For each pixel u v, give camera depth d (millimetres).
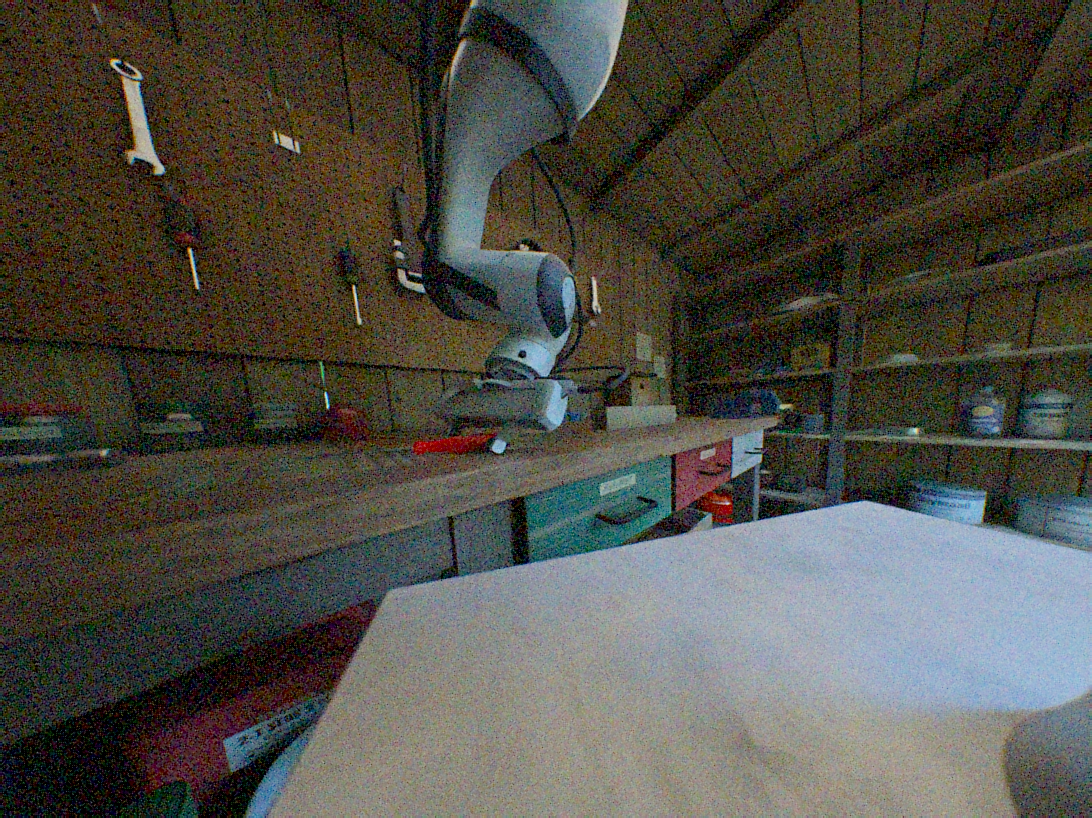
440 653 98
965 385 1071
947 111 899
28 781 409
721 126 883
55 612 102
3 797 370
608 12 180
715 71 733
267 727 374
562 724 75
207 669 374
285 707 384
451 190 252
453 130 226
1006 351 834
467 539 251
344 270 577
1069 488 939
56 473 261
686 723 74
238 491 172
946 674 85
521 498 275
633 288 1358
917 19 673
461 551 248
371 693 85
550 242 970
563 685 85
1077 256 773
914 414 1176
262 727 371
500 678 88
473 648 100
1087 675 83
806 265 1277
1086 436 907
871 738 69
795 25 629
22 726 121
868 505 224
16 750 402
